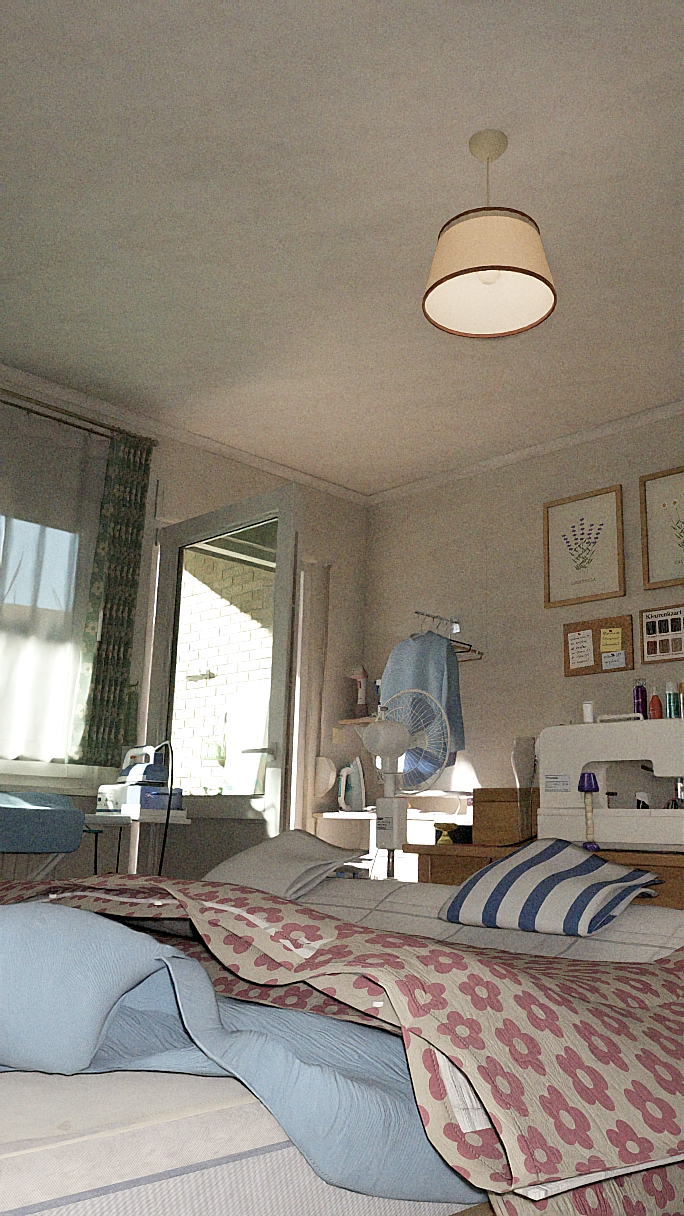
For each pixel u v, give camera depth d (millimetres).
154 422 4568
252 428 4629
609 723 2231
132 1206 782
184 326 3704
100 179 2874
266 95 2524
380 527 5445
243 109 2576
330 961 1090
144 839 4203
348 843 5047
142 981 1074
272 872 2164
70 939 945
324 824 4950
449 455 4883
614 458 4427
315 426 4583
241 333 3743
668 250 3132
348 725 5210
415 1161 952
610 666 4239
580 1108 950
